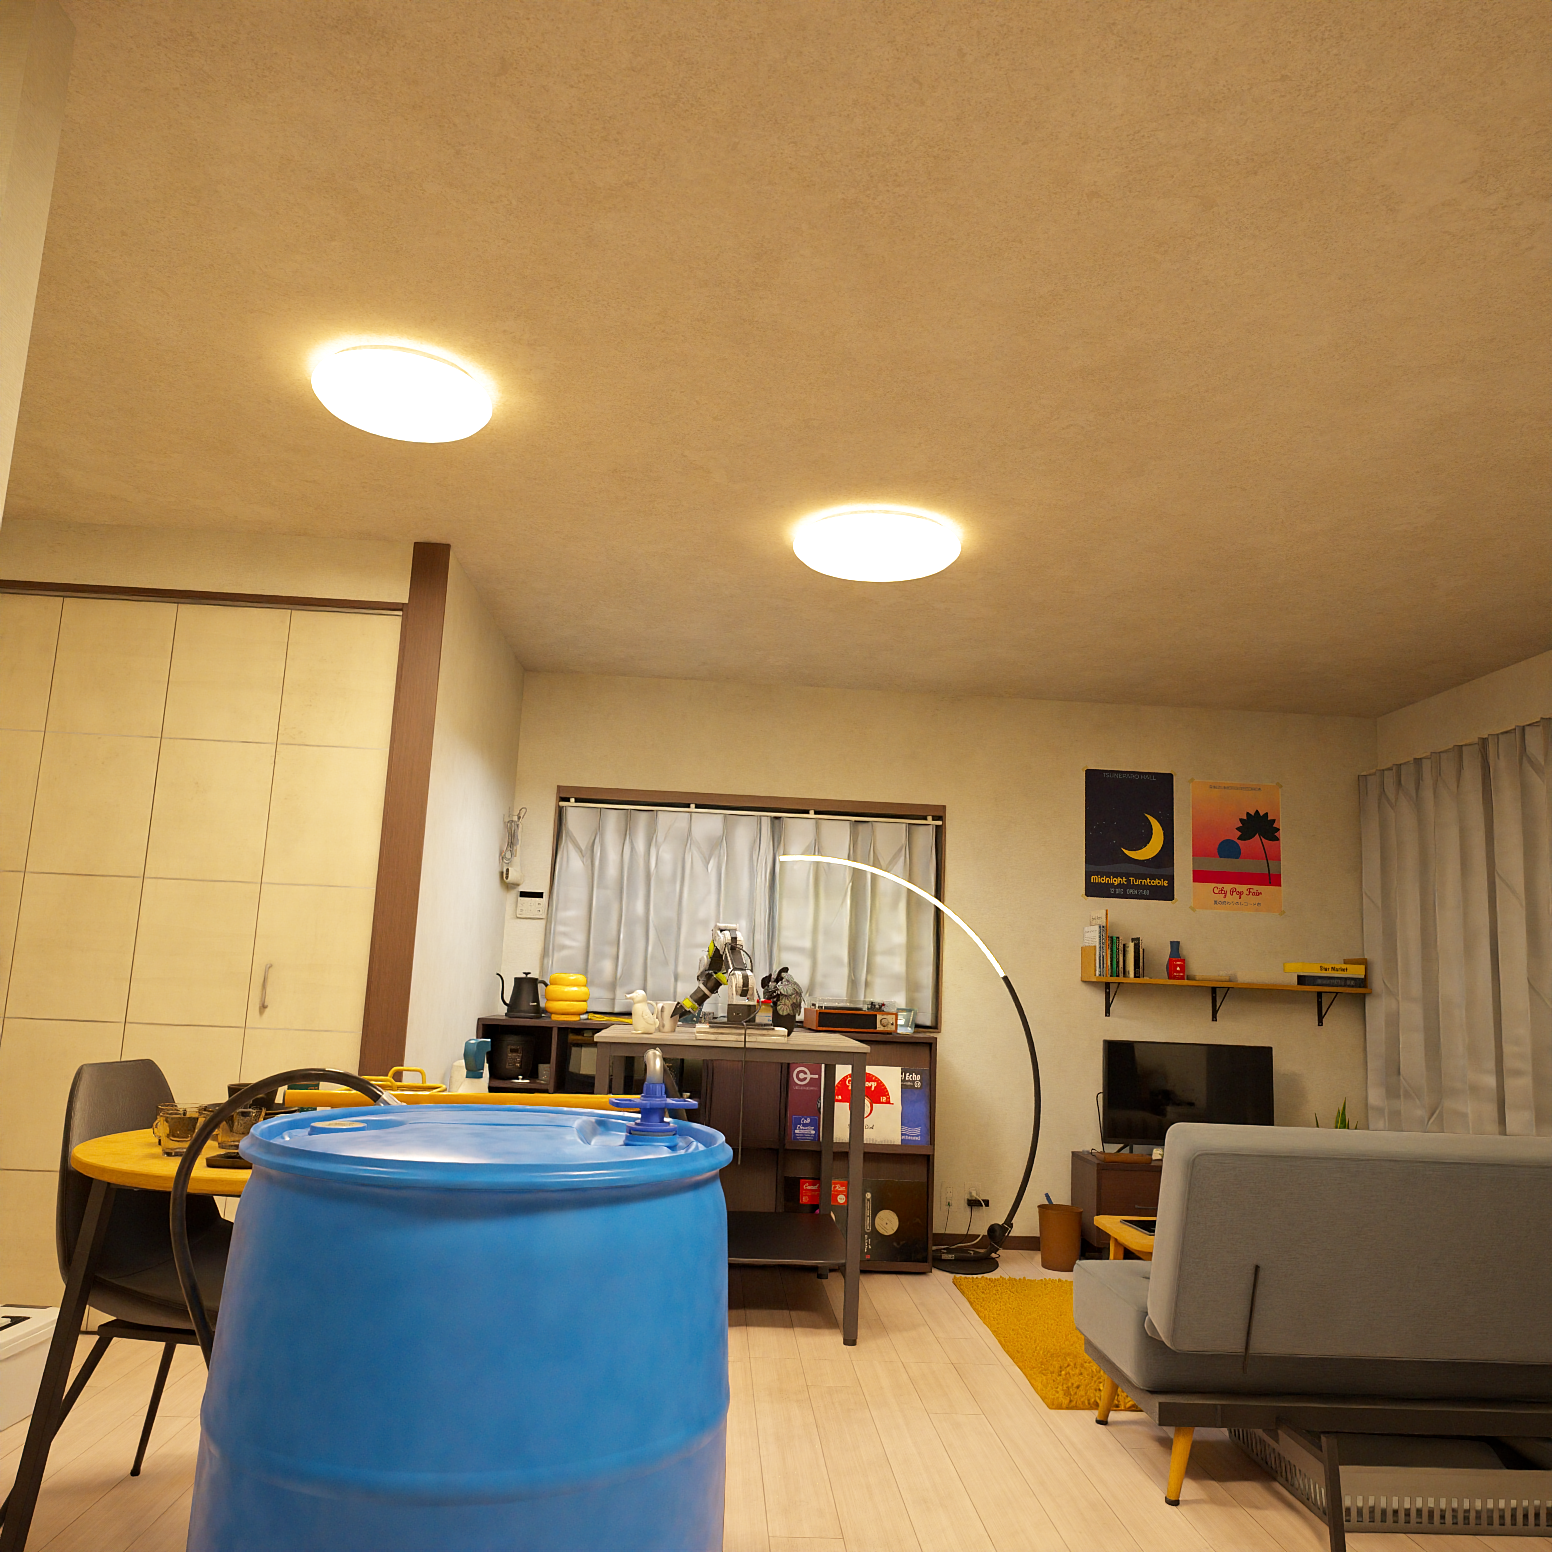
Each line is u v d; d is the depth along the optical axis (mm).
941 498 3377
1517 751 4408
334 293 2478
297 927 3725
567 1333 1082
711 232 2220
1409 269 2238
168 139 2033
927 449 3074
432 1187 1073
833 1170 4836
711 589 4255
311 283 2445
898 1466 2816
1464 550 3588
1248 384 2680
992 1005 5403
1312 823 5610
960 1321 4072
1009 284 2342
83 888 3710
